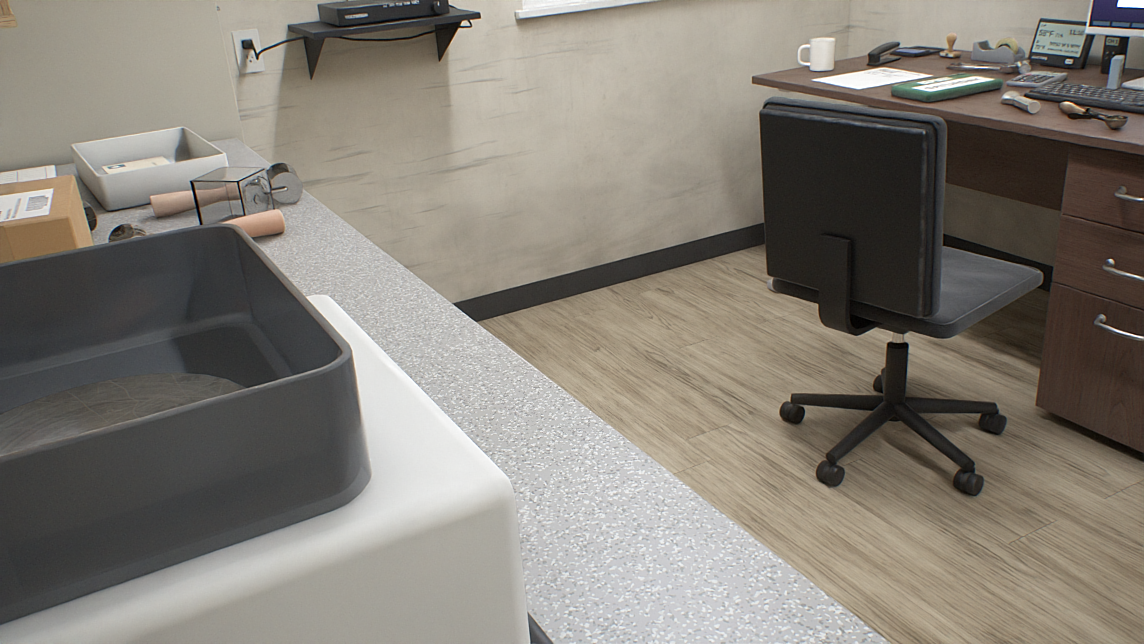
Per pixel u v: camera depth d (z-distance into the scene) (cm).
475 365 99.3
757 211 390.5
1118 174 224.7
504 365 98.9
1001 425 252.9
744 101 370.4
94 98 194.9
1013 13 321.5
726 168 376.2
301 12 283.3
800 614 62.9
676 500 75.3
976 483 228.2
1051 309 248.4
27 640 33.5
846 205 208.8
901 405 246.4
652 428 267.8
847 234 211.5
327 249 136.1
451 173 321.3
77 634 33.8
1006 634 188.8
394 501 39.5
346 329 55.8
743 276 366.0
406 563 39.0
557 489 77.7
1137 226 223.8
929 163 193.4
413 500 39.4
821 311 222.4
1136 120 235.3
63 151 195.1
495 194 331.5
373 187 309.8
